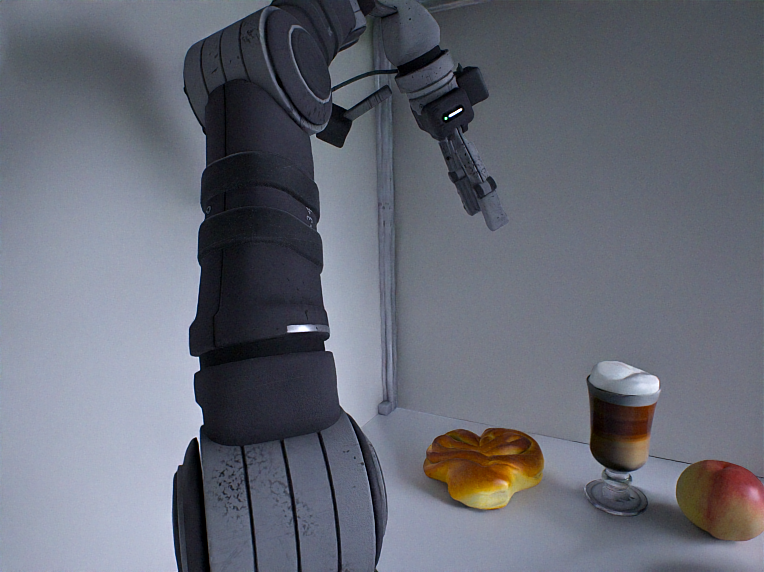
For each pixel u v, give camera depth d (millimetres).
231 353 184
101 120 405
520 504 607
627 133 655
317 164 666
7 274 352
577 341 728
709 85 607
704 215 631
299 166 227
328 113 253
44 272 374
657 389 559
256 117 216
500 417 802
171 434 485
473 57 728
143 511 462
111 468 431
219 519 158
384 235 826
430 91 385
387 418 845
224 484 164
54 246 379
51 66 369
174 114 465
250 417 173
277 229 200
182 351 490
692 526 561
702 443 675
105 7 402
